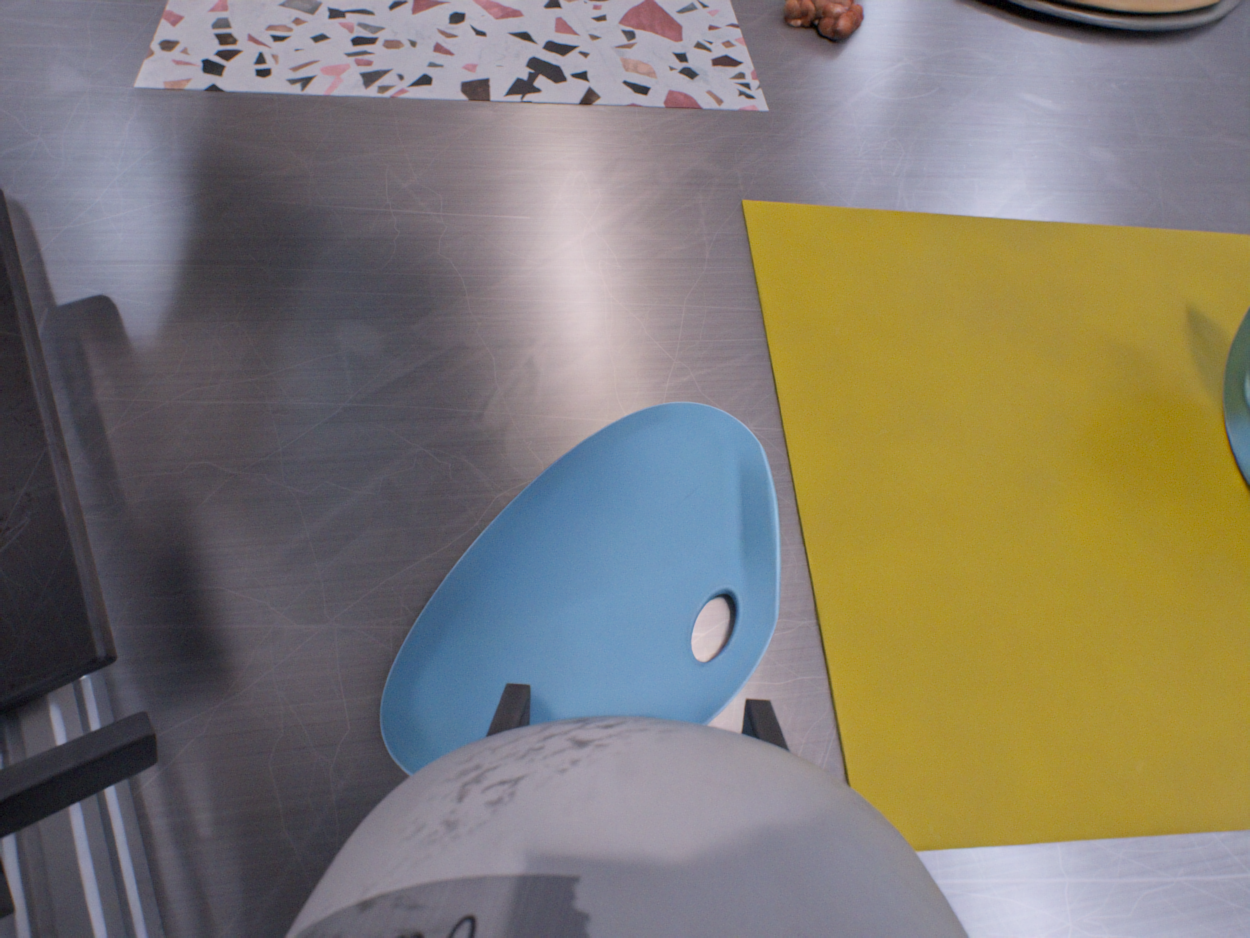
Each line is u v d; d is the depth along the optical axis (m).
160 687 0.154
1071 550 0.201
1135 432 0.228
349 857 0.059
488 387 0.207
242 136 0.250
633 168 0.269
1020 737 0.171
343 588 0.171
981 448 0.216
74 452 0.180
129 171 0.234
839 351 0.230
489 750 0.066
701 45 0.320
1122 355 0.246
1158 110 0.344
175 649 0.159
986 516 0.203
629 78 0.299
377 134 0.260
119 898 0.128
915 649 0.179
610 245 0.245
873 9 0.360
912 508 0.202
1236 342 0.227
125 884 0.129
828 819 0.059
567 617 0.164
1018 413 0.226
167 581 0.167
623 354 0.220
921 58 0.341
